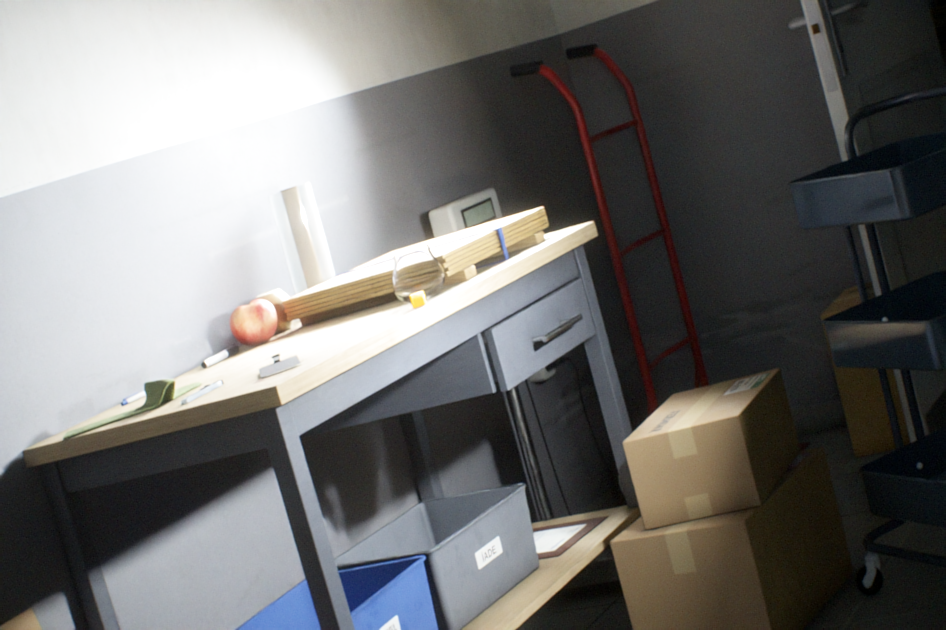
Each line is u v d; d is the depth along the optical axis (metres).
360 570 3.291
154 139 3.497
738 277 4.993
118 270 3.339
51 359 3.144
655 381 5.193
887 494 3.376
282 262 3.785
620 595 4.081
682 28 4.912
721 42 4.864
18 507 3.009
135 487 3.271
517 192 4.716
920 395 3.858
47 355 3.137
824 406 4.942
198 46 3.669
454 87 4.536
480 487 4.293
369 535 3.543
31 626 2.963
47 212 3.202
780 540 3.407
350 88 4.128
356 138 4.112
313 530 2.785
